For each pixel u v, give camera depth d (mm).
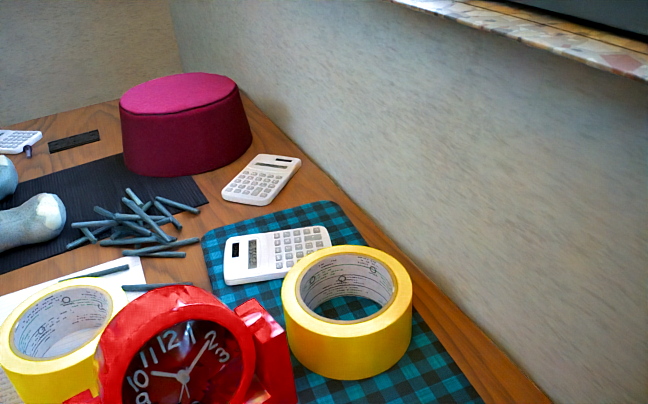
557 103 301
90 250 564
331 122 631
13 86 1482
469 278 443
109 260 546
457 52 373
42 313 428
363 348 374
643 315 283
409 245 530
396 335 385
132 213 618
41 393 369
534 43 266
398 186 516
